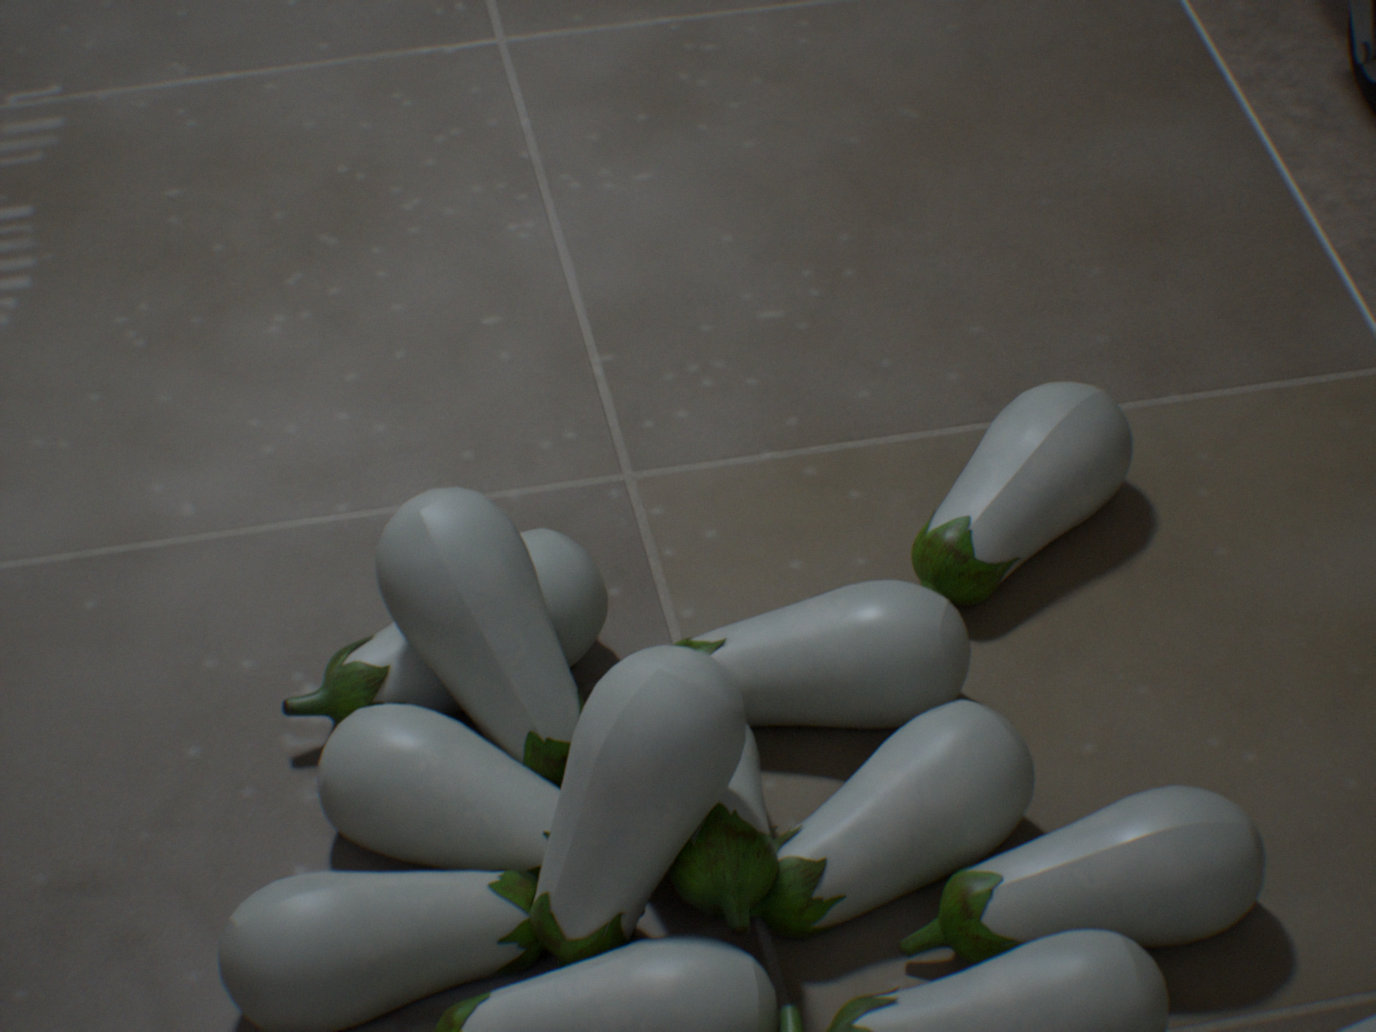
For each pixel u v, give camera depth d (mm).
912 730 1667
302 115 2199
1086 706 1778
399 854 1669
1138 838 1608
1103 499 1857
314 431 1956
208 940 1660
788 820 1719
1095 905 1605
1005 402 1969
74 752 1759
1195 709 1775
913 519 1892
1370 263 2068
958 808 1642
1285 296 2043
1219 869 1606
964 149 2162
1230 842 1611
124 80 2235
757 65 2237
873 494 1908
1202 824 1611
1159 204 2115
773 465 1928
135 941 1659
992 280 2057
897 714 1731
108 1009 1626
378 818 1656
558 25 2276
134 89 2227
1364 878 1682
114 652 1817
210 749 1761
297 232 2102
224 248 2091
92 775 1747
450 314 2037
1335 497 1902
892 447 1939
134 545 1883
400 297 2050
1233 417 1957
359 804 1657
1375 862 1690
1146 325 2022
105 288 2062
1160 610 1833
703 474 1923
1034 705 1779
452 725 1675
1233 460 1928
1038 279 2057
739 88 2216
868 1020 1553
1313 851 1697
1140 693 1785
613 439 1948
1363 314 2030
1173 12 2283
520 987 1563
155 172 2154
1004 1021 1536
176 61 2251
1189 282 2054
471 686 1683
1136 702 1780
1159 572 1857
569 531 1887
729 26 2273
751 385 1983
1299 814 1716
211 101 2214
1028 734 1763
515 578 1683
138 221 2114
